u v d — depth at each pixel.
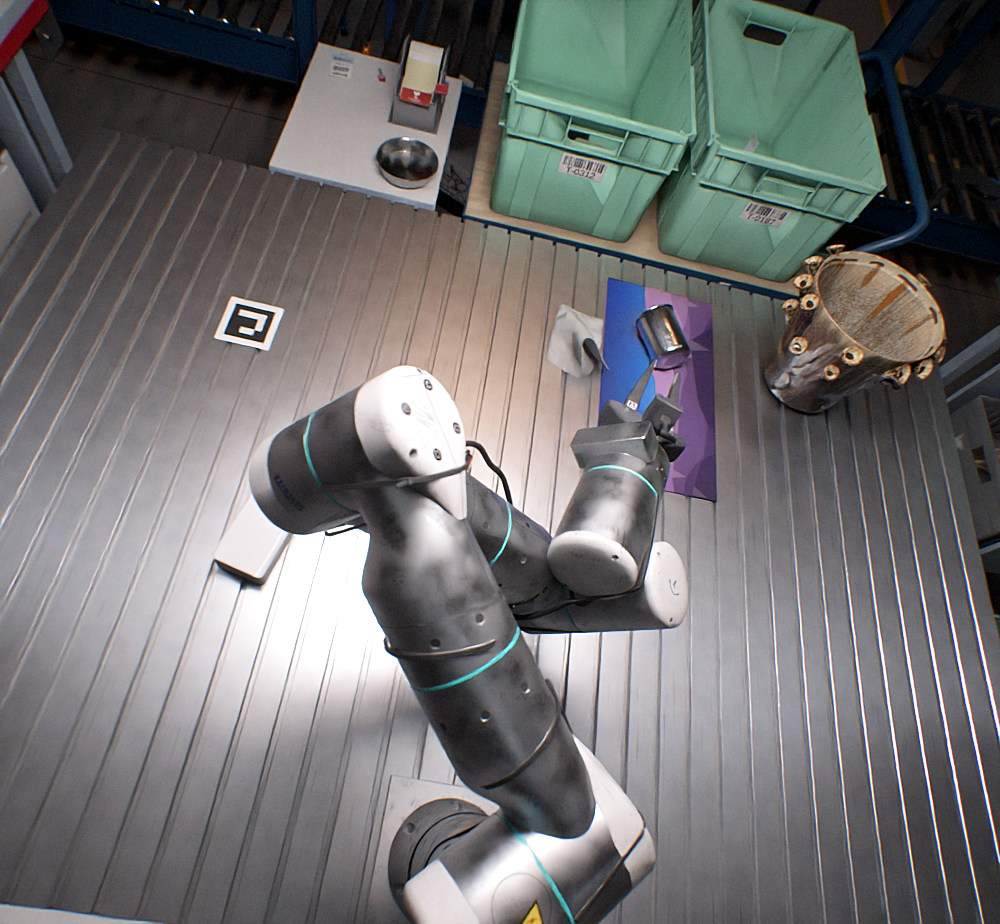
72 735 0.884
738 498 1.256
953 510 1.331
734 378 1.380
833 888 0.976
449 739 0.535
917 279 1.234
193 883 0.843
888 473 1.341
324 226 1.341
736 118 1.877
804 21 1.654
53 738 0.872
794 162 1.773
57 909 0.799
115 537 1.011
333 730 0.941
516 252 1.410
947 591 1.243
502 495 1.154
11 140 1.523
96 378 1.104
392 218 1.385
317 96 1.685
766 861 0.975
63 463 1.032
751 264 1.634
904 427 1.404
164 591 0.979
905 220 2.288
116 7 1.975
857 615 1.184
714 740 1.038
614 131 1.356
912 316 1.242
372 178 1.596
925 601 1.224
